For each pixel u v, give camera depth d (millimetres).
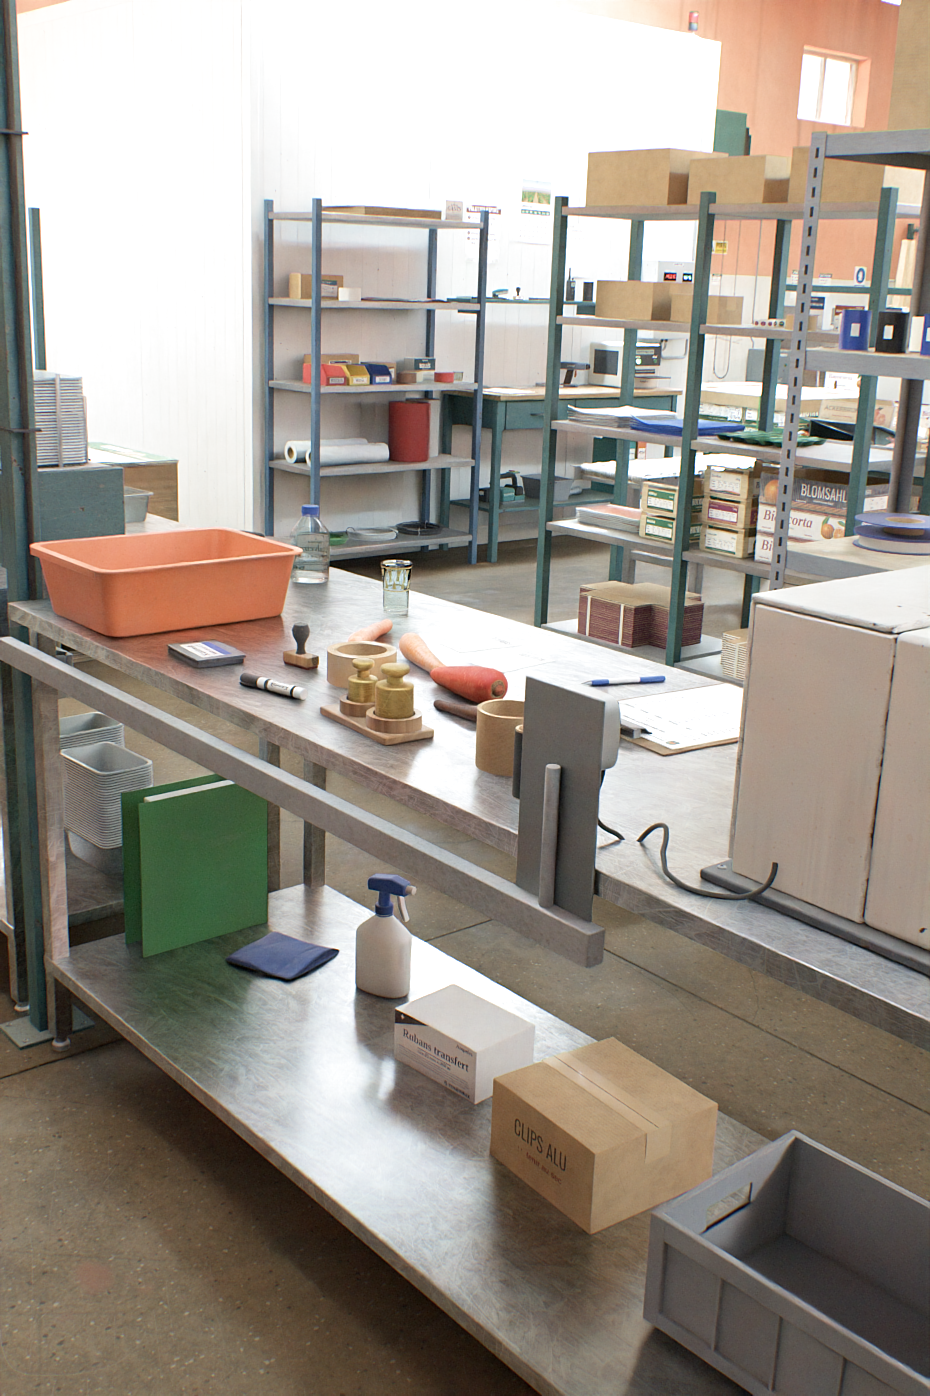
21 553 2687
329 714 2030
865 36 14806
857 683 1364
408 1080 2457
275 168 7161
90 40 8093
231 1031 2594
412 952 2922
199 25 7233
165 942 2883
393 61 7444
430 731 1961
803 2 14120
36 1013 2948
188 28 7314
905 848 1351
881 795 1363
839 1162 1980
